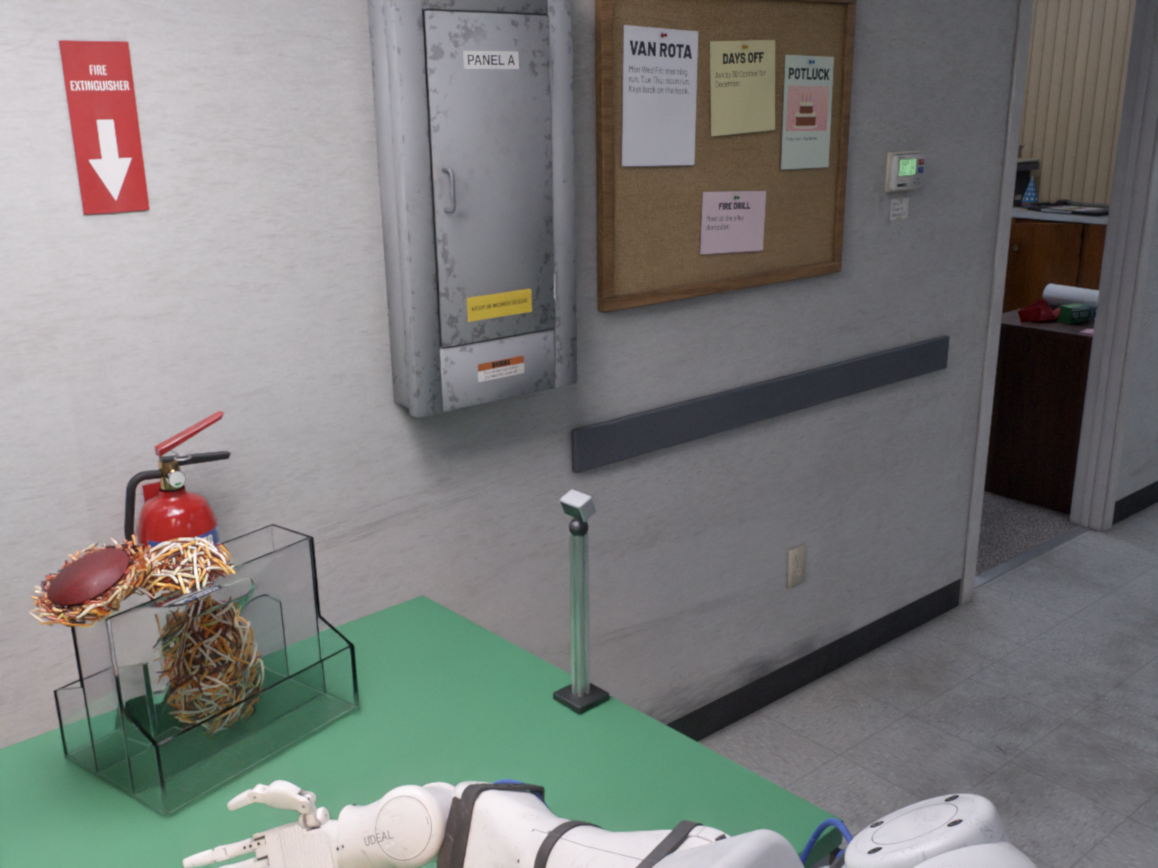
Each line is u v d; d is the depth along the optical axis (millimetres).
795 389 2873
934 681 3248
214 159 1797
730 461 2798
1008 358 4573
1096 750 2898
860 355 3055
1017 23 3185
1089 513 4345
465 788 1077
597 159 2298
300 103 1869
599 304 2386
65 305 1700
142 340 1787
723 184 2541
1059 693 3174
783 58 2576
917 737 2968
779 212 2686
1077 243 6805
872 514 3269
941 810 660
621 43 2261
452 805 1076
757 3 2483
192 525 1756
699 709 2936
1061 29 7111
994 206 3324
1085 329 4404
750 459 2848
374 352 2067
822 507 3099
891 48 2846
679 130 2411
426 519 2229
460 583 2323
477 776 1437
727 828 1328
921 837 628
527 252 2115
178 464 1766
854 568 3271
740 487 2847
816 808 1363
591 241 2346
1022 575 3948
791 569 3061
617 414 2507
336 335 2009
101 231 1710
